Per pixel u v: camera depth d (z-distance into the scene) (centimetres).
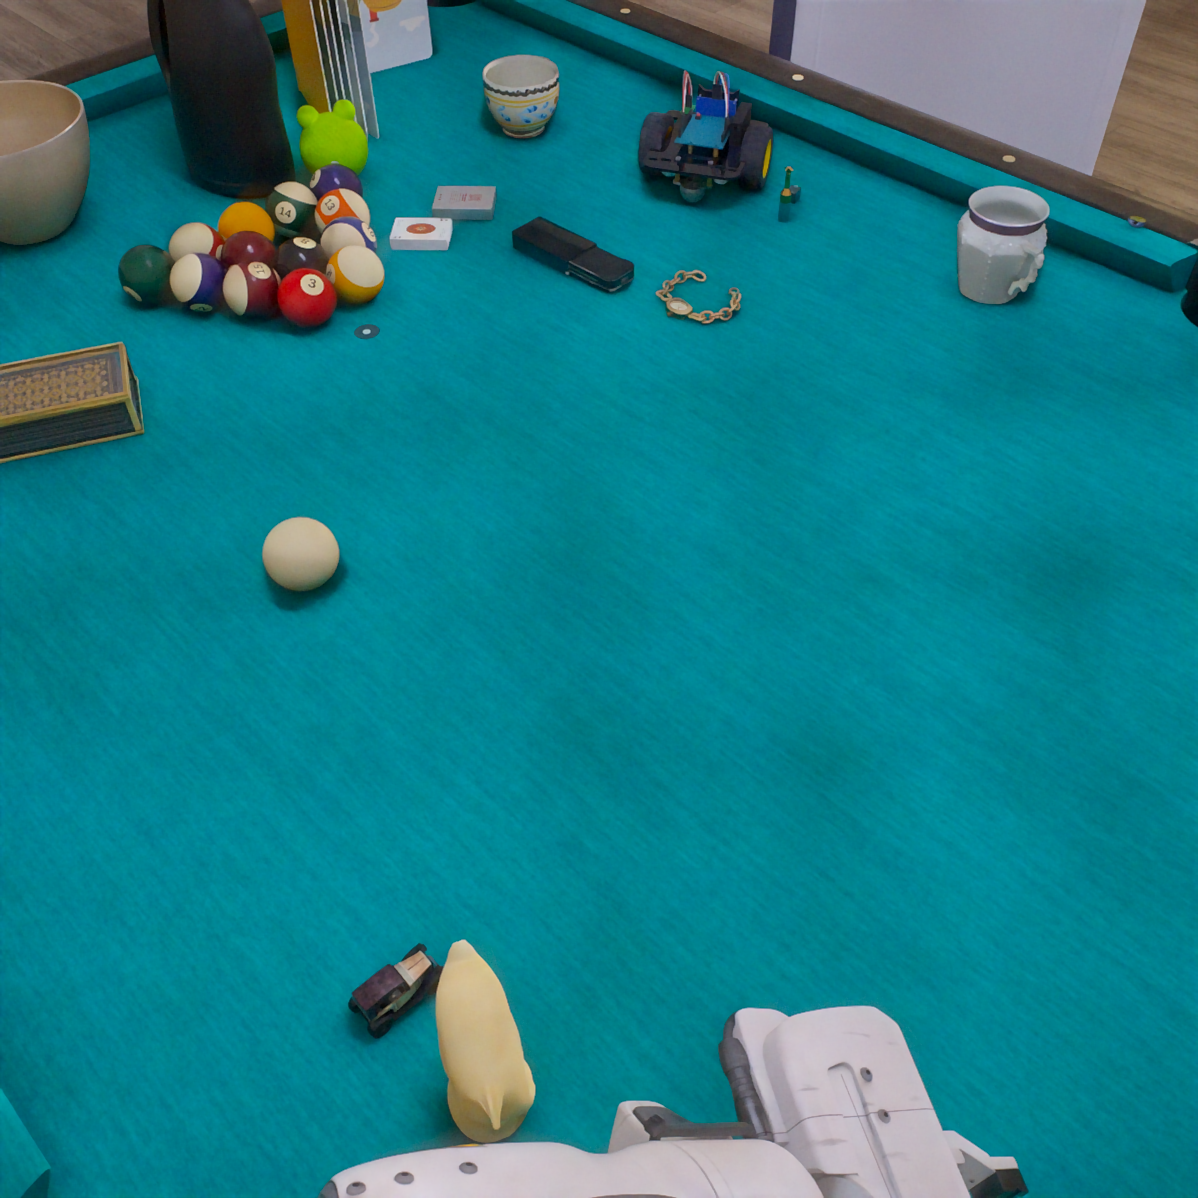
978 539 95.1
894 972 70.5
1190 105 308.7
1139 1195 62.0
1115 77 182.1
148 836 77.5
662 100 148.7
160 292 116.8
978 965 70.7
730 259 123.6
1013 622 89.1
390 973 67.5
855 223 128.1
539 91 136.8
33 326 117.0
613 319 116.5
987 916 72.9
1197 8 350.9
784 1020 50.5
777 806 78.4
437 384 109.8
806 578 92.4
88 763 81.5
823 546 94.8
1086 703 83.8
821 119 136.1
